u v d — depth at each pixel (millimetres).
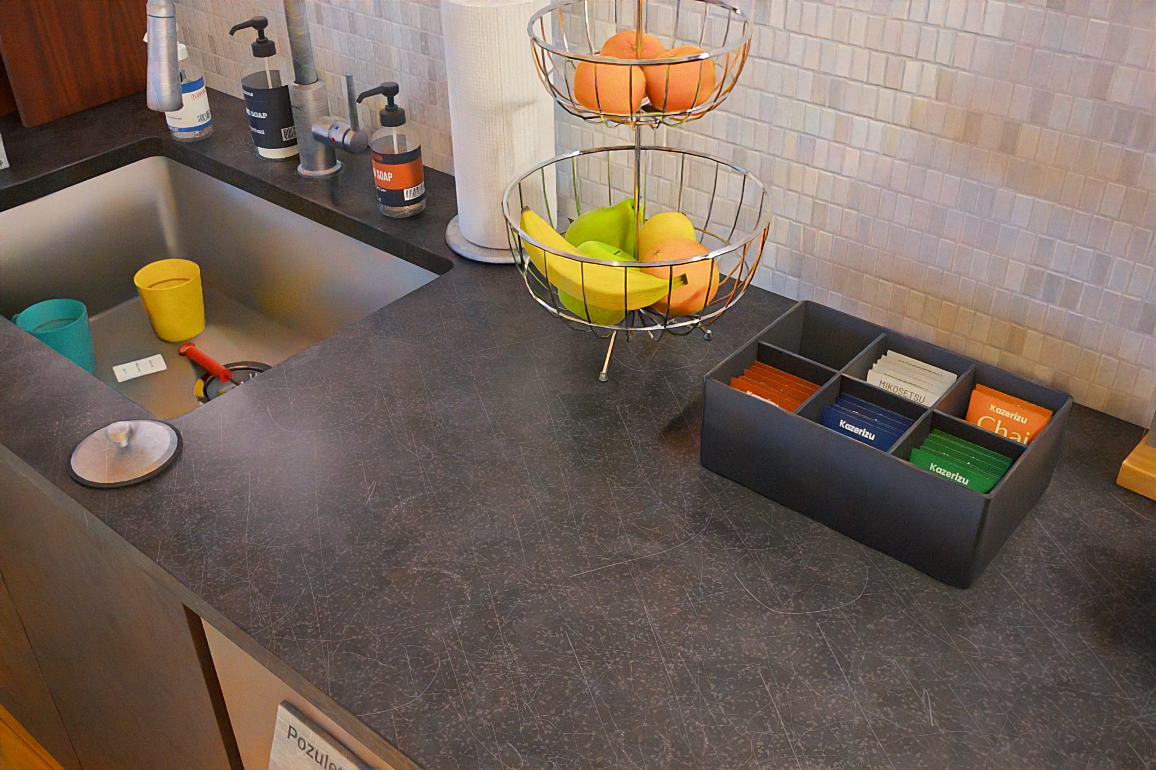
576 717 785
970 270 1084
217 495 986
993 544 882
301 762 914
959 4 977
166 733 1212
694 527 941
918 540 881
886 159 1089
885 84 1055
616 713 787
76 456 1023
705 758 756
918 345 994
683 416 1067
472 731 777
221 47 1735
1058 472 990
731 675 813
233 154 1587
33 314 1534
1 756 1819
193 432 1061
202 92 1605
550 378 1122
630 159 1300
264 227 1568
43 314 1545
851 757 754
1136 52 903
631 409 1078
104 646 1217
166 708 1168
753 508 959
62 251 1606
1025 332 1075
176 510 971
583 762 755
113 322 1669
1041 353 1074
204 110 1616
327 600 881
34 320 1537
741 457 967
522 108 1227
